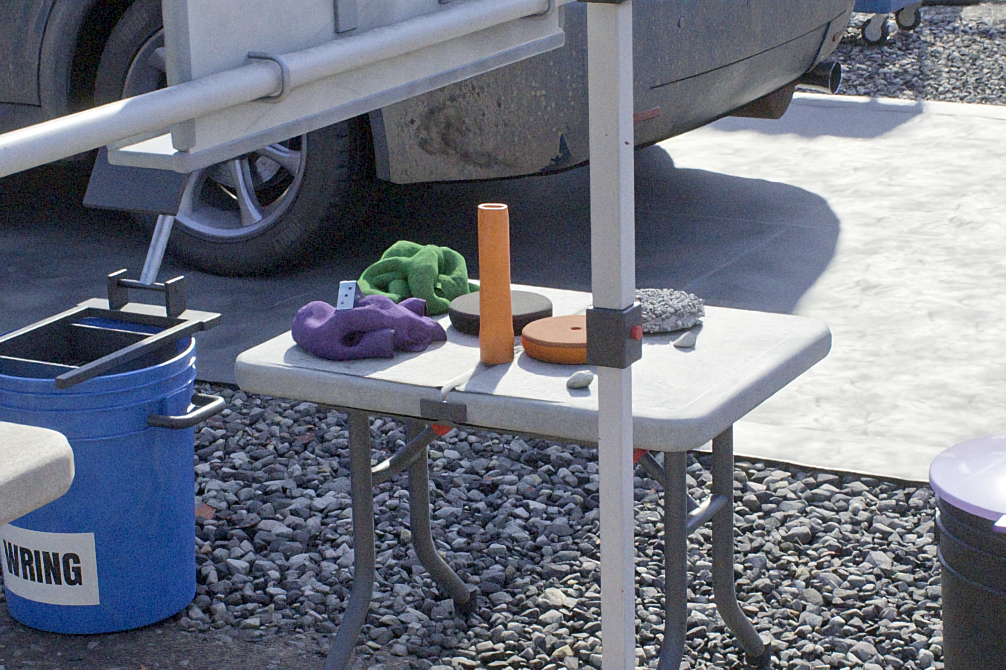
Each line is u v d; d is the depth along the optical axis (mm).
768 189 5826
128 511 3262
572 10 4720
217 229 5135
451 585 3296
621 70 2260
